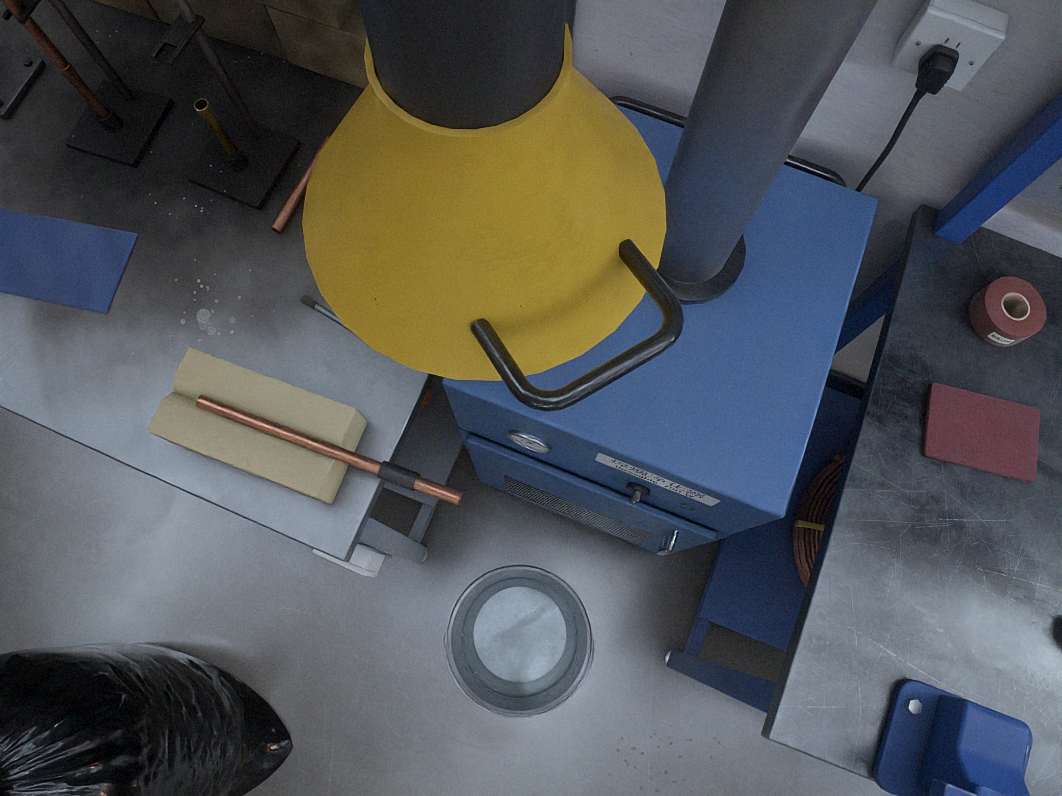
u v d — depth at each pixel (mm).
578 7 936
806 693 817
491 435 1052
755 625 1464
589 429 856
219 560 1648
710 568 1655
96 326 948
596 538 1671
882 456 891
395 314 424
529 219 377
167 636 1602
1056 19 691
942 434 890
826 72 535
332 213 424
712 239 781
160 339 944
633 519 1153
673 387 871
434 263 391
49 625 1603
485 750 1548
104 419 914
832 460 1554
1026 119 815
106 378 929
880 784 779
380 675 1586
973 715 744
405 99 318
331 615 1619
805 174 951
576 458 970
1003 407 901
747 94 564
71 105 1042
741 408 865
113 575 1636
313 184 462
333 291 448
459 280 396
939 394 904
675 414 862
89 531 1661
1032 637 834
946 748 749
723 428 858
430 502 1525
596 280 424
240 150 973
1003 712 811
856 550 860
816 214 936
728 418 861
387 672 1588
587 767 1540
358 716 1563
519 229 379
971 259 966
